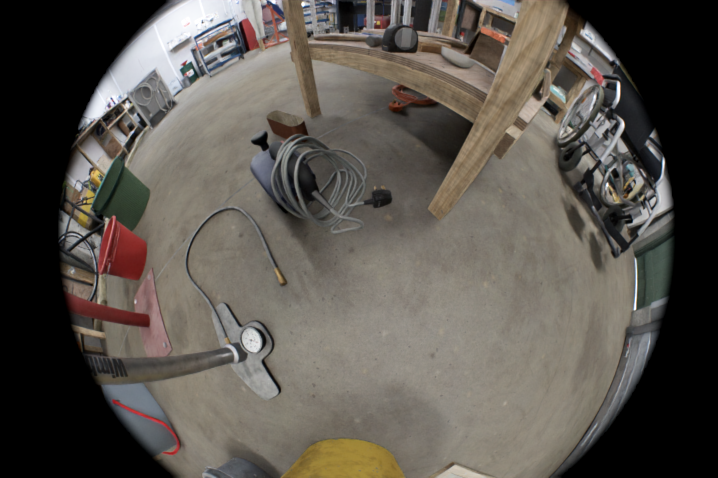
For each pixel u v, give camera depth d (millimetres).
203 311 330
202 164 533
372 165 493
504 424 209
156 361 84
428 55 245
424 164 498
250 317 337
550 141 666
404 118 592
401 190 460
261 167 336
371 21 643
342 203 444
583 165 644
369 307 354
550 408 185
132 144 1103
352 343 326
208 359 184
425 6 704
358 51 271
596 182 597
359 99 651
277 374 291
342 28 1384
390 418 257
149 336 256
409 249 401
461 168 275
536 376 255
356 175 478
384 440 231
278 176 292
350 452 179
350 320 344
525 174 513
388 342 327
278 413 250
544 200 471
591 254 384
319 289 367
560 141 618
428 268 385
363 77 768
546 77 170
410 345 324
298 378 292
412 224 424
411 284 372
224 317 319
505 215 439
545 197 477
